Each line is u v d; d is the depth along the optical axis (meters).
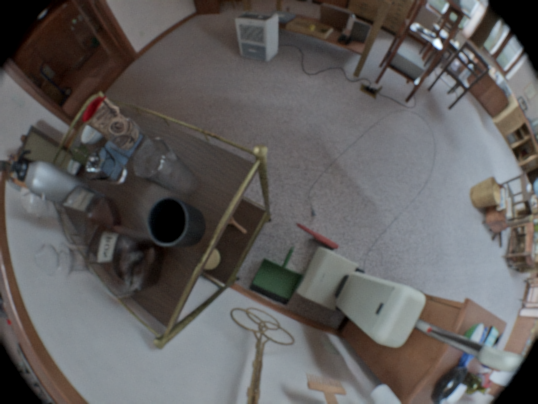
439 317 0.348
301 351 0.557
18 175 0.126
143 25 1.261
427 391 0.192
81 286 0.253
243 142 1.217
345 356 0.608
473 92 1.387
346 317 0.936
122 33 1.088
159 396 0.149
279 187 1.144
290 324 0.808
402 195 1.113
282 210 1.114
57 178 0.253
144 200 0.371
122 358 0.178
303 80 1.339
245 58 1.428
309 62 1.399
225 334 0.478
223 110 1.284
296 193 1.134
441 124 1.258
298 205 1.118
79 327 0.158
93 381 0.086
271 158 1.186
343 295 0.746
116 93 1.453
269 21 0.973
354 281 0.723
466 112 1.334
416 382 0.243
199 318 0.493
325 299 0.922
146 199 0.372
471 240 1.002
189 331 0.399
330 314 0.973
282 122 1.244
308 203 1.119
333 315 0.970
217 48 1.496
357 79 1.351
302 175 1.157
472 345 0.129
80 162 0.366
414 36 1.644
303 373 0.406
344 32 1.251
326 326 0.940
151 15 1.222
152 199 0.371
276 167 1.172
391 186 1.129
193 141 0.397
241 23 1.025
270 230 1.092
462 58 0.707
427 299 0.455
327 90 1.312
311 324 0.891
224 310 0.645
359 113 1.259
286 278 1.028
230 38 1.540
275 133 1.225
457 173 1.142
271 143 1.209
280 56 1.424
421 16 1.132
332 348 0.655
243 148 0.345
